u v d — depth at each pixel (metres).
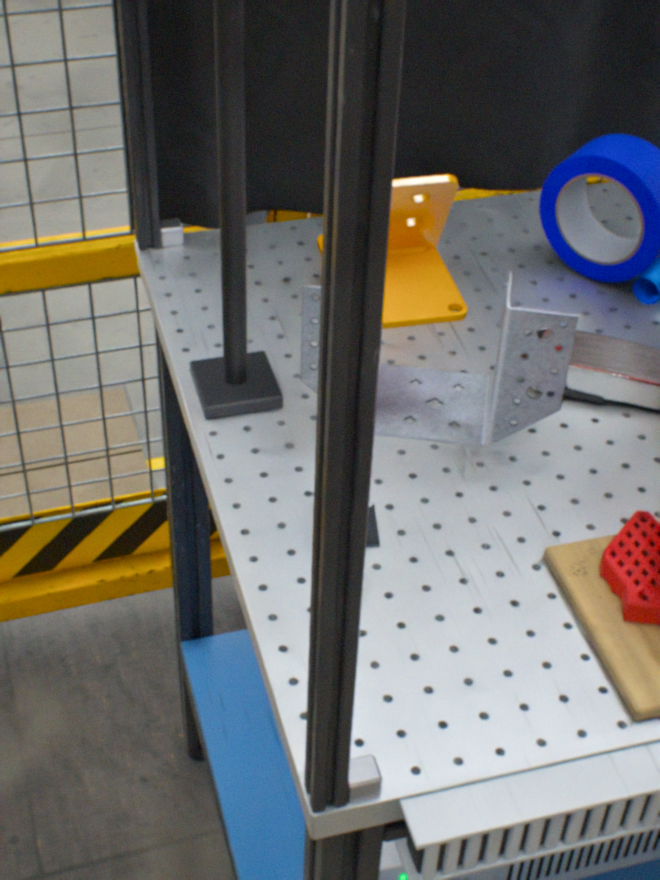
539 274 1.116
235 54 0.797
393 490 0.903
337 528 0.562
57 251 1.344
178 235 1.125
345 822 0.719
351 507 0.560
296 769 0.728
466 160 1.204
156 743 1.601
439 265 1.110
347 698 0.645
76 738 1.603
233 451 0.929
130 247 1.360
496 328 1.054
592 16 1.150
